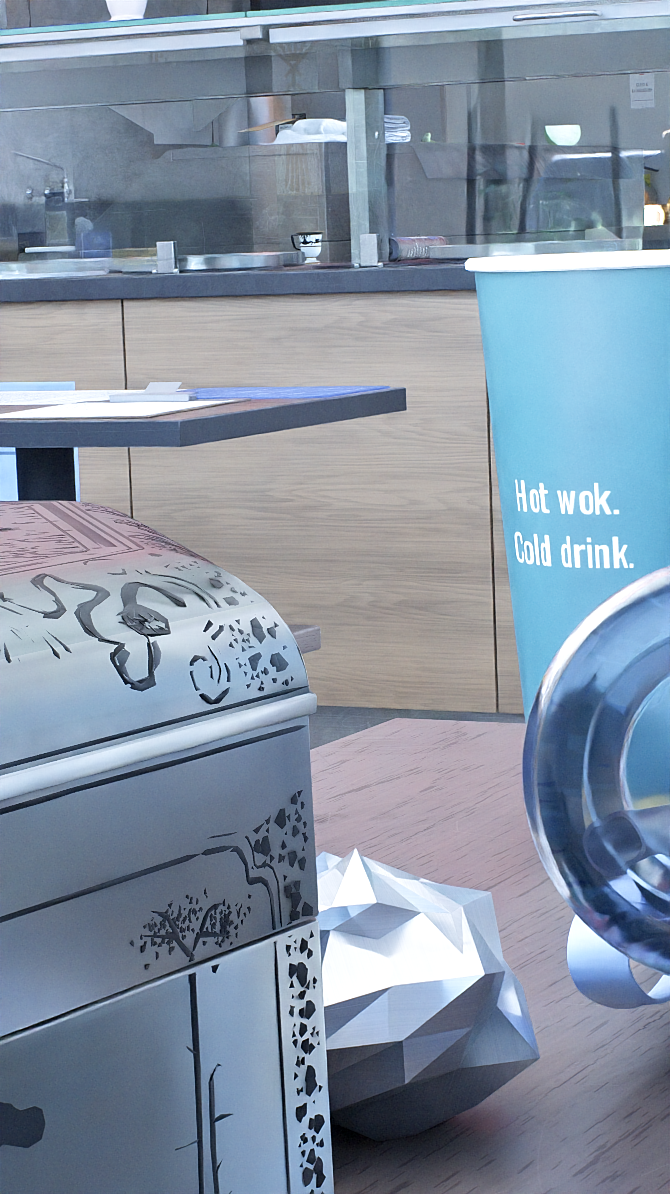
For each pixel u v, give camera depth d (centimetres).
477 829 84.0
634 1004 58.2
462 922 54.9
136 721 33.6
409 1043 53.2
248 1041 35.5
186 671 34.5
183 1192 34.5
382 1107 55.0
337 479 513.3
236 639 35.5
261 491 520.3
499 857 80.2
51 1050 32.4
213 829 34.9
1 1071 31.7
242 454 521.1
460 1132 55.9
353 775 93.1
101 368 531.8
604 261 75.5
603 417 76.6
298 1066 36.4
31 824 32.1
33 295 532.7
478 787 90.3
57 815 32.4
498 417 79.3
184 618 35.0
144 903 33.8
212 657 35.0
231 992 35.2
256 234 742.1
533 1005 64.8
